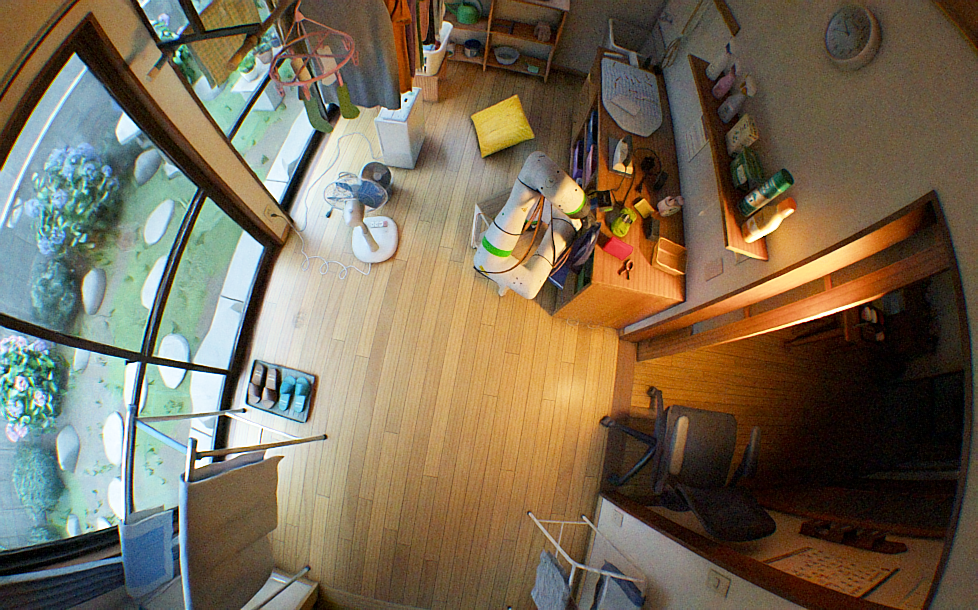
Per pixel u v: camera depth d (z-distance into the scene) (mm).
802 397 2295
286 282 2106
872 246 636
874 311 1749
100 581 457
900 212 487
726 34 1277
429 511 1833
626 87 1886
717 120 1200
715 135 1167
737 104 1097
